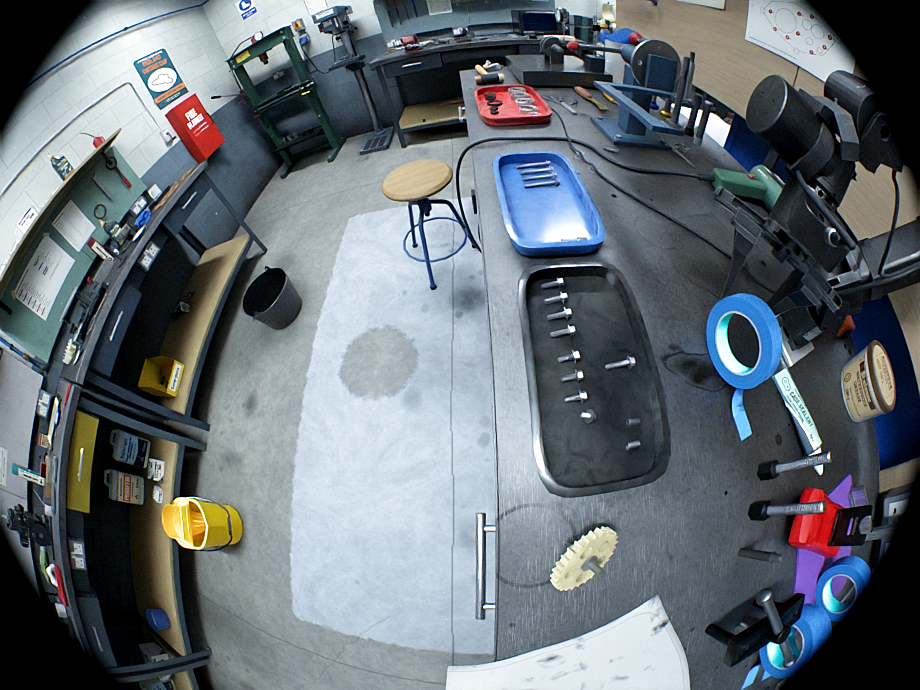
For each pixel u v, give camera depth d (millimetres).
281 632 723
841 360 168
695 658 83
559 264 307
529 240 358
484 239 376
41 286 484
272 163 2741
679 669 82
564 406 255
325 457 1160
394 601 814
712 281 285
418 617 768
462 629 722
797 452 156
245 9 1132
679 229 334
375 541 955
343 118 2595
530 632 158
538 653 143
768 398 201
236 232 2312
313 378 1364
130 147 966
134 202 1131
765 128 90
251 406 1348
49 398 510
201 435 1310
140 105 894
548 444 242
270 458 1190
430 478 1058
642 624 133
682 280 295
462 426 1139
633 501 202
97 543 516
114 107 670
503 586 188
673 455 211
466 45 1481
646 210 360
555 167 432
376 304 1510
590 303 300
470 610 764
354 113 2557
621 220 357
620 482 194
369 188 2101
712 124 696
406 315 1442
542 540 204
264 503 1078
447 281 1499
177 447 1064
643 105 395
